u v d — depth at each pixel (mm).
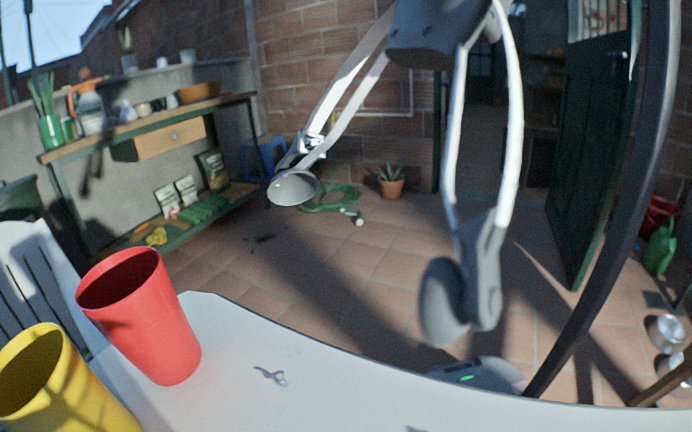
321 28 1893
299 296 1252
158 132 1197
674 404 454
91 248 944
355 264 1443
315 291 1278
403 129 2004
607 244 339
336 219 1881
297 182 226
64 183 803
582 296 394
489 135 3760
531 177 2072
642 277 1028
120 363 184
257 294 1271
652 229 1204
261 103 2450
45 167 978
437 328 98
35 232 369
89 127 915
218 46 2377
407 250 1516
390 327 1061
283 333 230
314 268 1433
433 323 98
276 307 1193
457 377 680
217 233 1812
